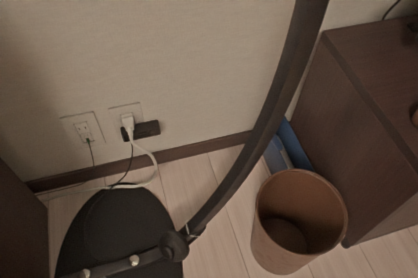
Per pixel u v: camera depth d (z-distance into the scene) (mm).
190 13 603
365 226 681
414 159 515
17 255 642
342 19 729
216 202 619
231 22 646
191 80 741
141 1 556
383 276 816
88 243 821
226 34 666
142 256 788
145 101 750
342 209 669
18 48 558
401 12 768
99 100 706
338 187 748
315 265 823
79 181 911
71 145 795
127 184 915
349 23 746
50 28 546
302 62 366
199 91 778
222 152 996
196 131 903
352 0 694
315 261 829
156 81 712
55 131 741
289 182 743
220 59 716
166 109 794
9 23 520
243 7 627
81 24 557
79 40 580
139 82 699
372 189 632
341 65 639
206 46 676
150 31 608
